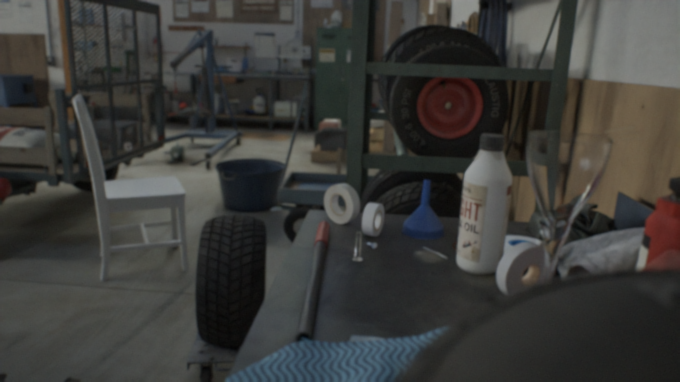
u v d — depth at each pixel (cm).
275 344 53.5
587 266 61.2
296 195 317.3
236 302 170.1
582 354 17.8
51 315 227.0
